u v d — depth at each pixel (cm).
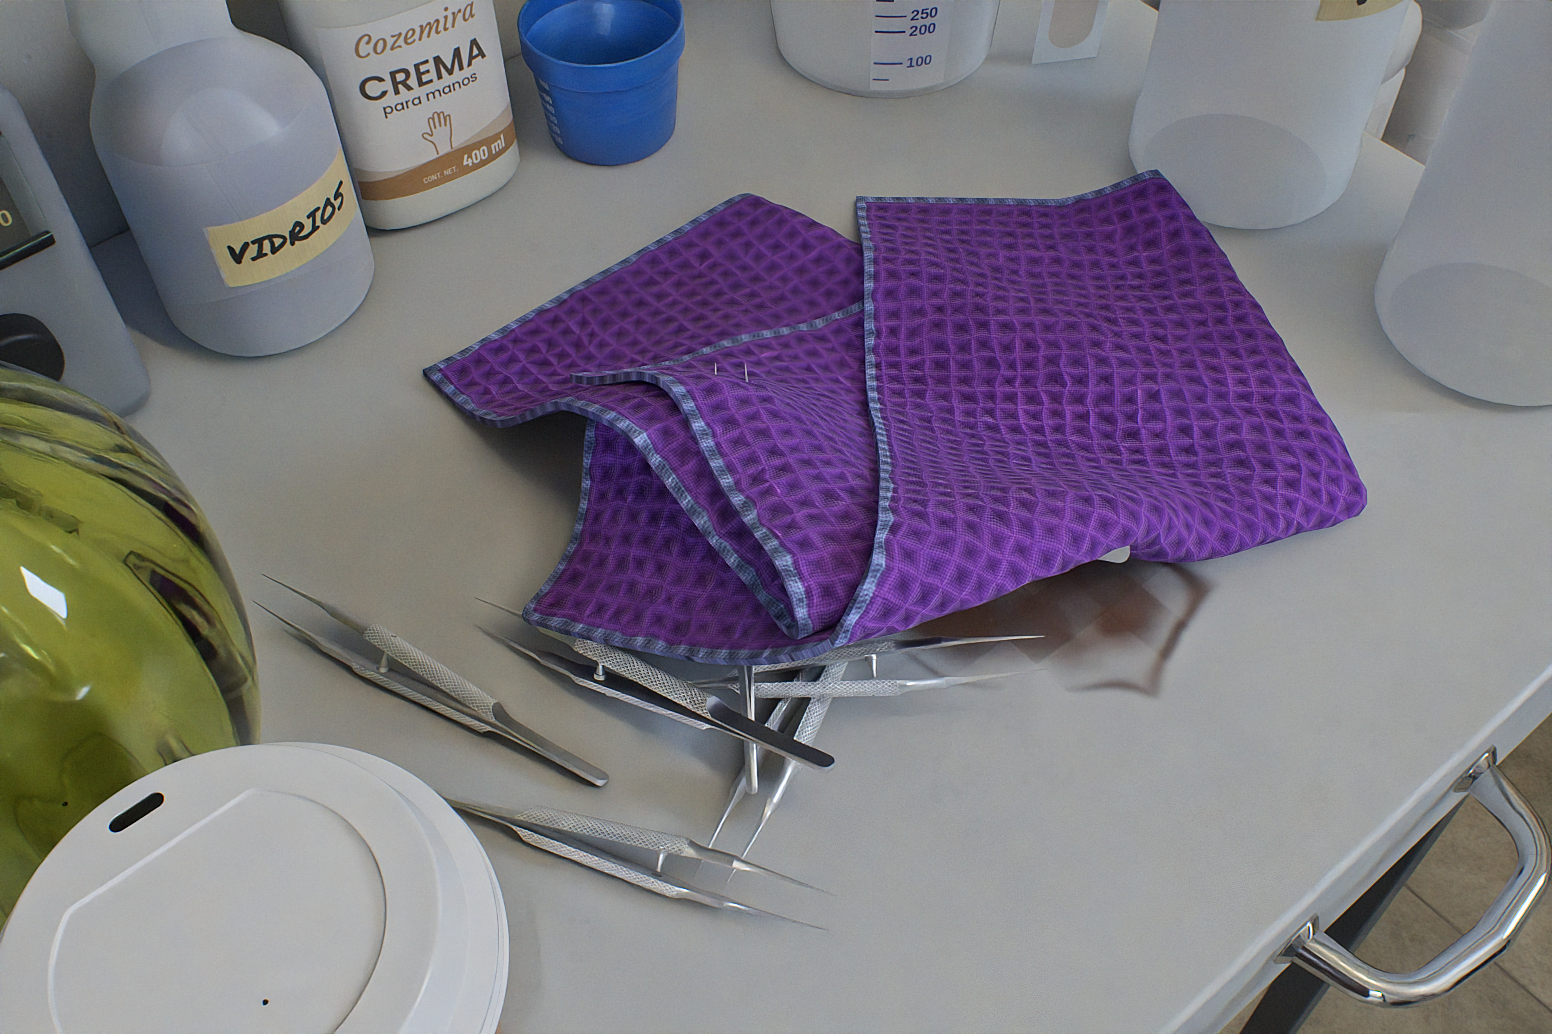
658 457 41.8
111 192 55.7
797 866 40.2
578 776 42.0
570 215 56.9
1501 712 43.1
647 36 59.4
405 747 42.6
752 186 57.9
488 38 52.5
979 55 61.7
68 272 44.9
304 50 50.2
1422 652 44.4
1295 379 49.3
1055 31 61.4
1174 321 51.5
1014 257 54.3
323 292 51.0
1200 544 43.4
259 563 46.7
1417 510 47.7
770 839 40.7
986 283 52.5
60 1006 25.1
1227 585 45.9
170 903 26.3
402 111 52.0
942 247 54.1
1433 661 44.2
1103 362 49.9
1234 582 46.0
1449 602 45.5
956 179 58.1
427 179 54.5
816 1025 37.6
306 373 51.8
